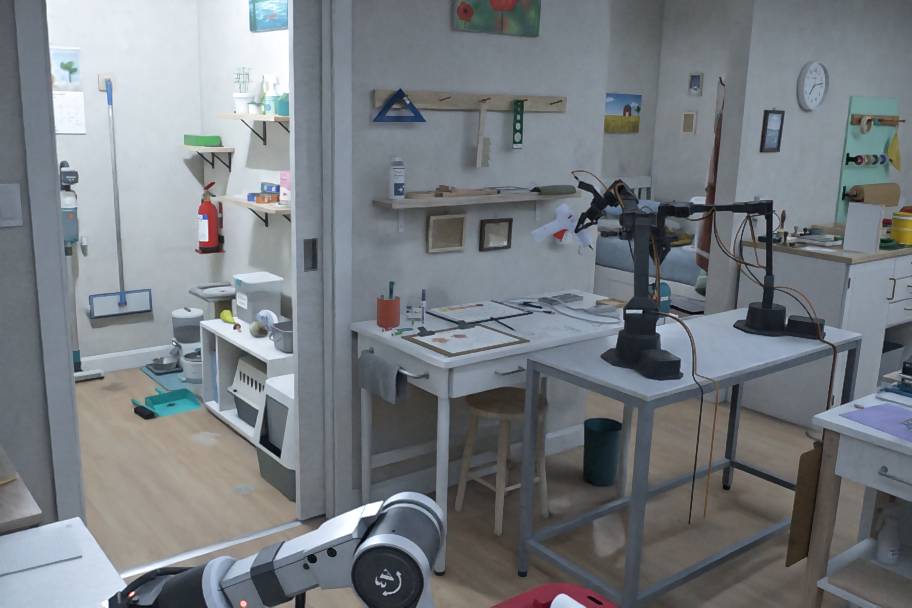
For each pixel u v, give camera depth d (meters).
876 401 2.294
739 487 3.473
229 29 4.336
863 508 2.547
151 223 4.705
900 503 2.455
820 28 4.404
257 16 4.027
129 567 2.755
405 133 2.969
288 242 4.095
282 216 4.112
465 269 3.258
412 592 0.652
